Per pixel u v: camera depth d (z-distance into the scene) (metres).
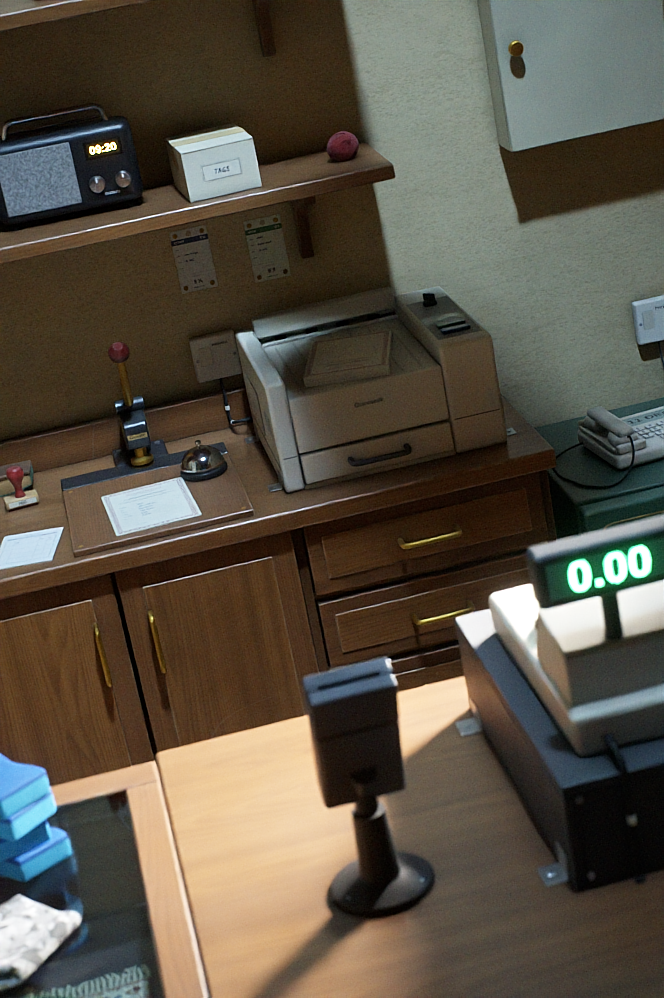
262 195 3.434
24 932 1.971
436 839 2.002
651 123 3.786
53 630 3.329
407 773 2.138
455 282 3.814
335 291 3.774
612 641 1.863
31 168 3.443
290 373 3.485
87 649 3.351
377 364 3.384
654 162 3.812
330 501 3.333
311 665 3.444
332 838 2.040
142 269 3.690
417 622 3.415
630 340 3.922
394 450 3.406
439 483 3.357
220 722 3.443
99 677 3.372
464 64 3.680
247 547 3.350
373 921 1.885
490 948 1.810
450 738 2.194
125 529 3.342
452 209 3.766
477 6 3.650
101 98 3.575
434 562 3.425
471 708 2.239
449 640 3.501
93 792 2.224
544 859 1.932
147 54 3.565
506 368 3.891
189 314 3.735
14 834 2.043
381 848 1.907
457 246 3.792
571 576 1.823
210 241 3.697
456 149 3.730
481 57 3.682
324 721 1.801
